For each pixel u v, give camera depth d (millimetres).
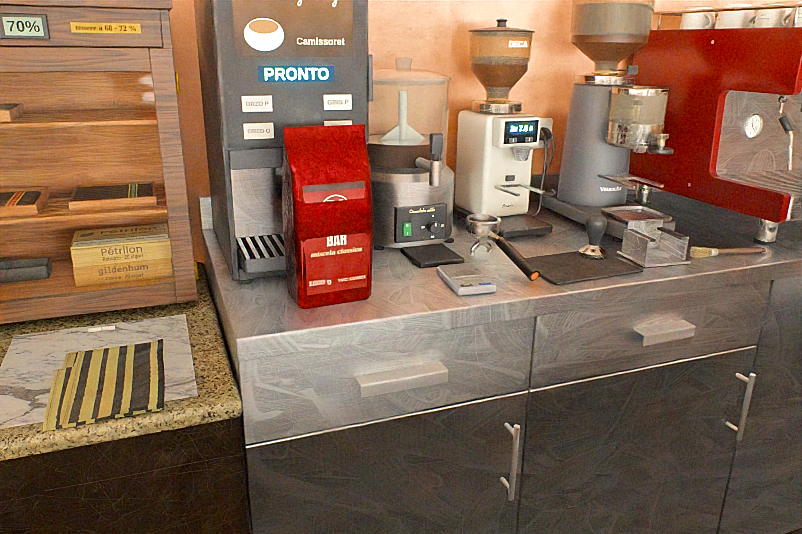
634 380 1341
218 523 1032
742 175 1577
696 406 1439
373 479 1179
